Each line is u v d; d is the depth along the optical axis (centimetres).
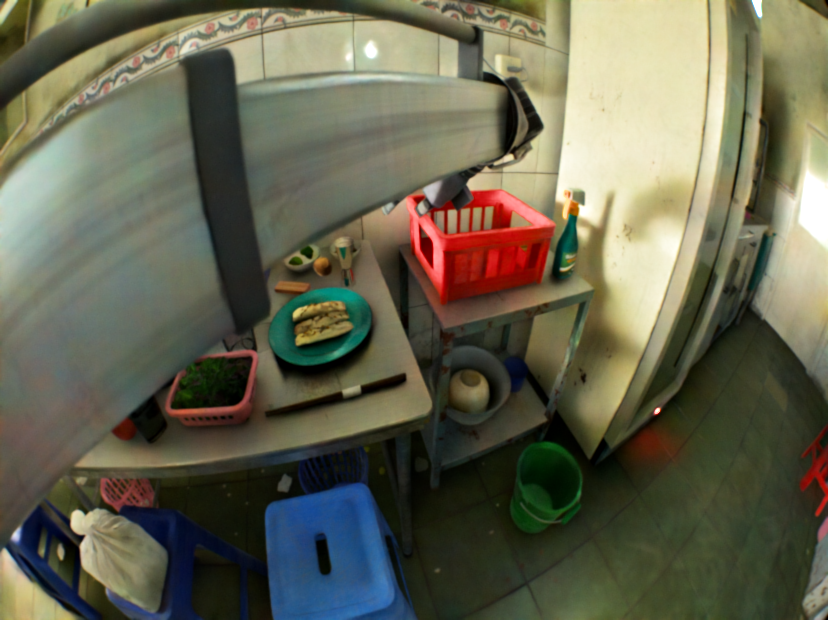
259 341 56.6
